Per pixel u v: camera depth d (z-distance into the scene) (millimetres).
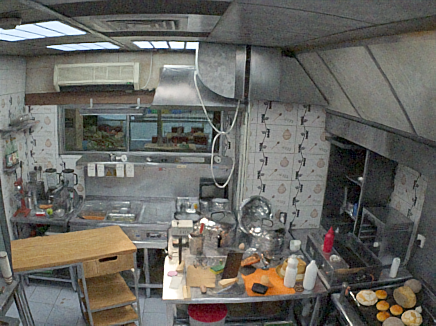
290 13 1244
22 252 2413
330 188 3384
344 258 2681
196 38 2363
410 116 1692
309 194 3423
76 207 3659
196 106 3150
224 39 2351
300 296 2297
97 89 3491
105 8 1249
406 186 2829
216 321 2535
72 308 3217
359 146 2872
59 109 3671
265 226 2956
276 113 3176
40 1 983
